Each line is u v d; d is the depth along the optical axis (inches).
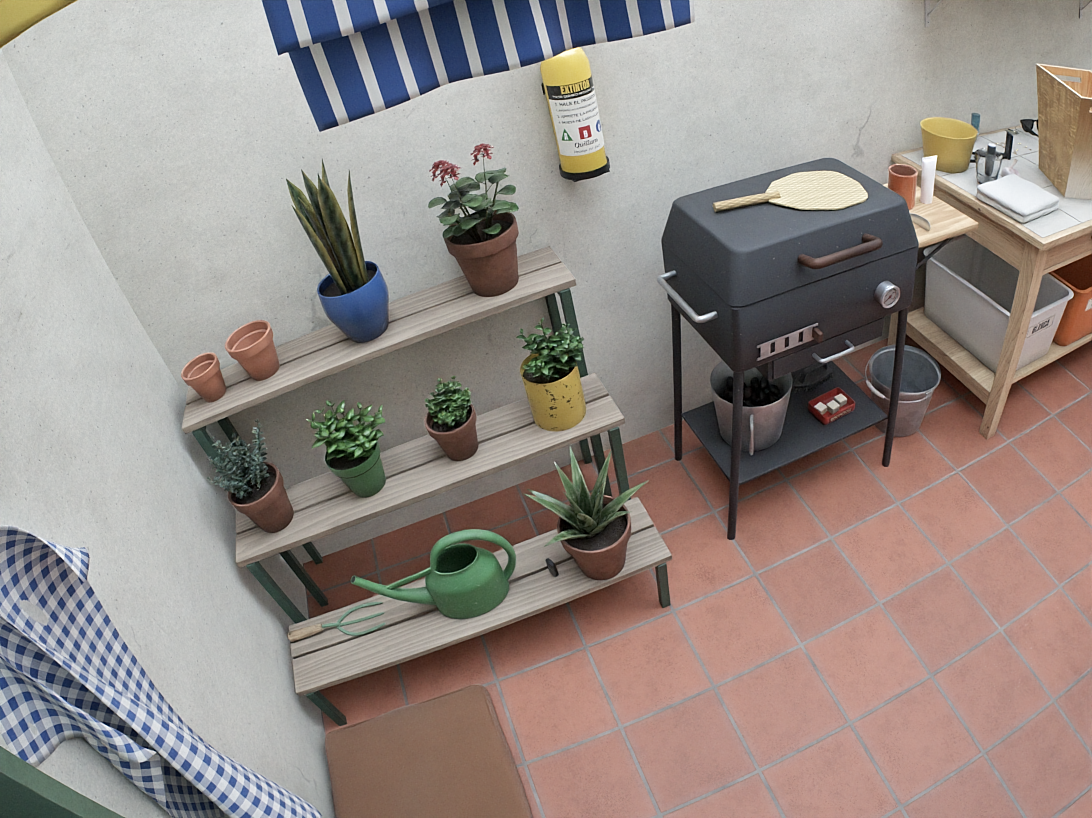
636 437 89.06
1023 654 55.70
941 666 57.81
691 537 76.32
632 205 67.92
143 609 42.42
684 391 86.61
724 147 66.56
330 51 19.76
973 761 50.05
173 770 36.67
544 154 61.73
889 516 71.95
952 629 60.21
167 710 39.58
